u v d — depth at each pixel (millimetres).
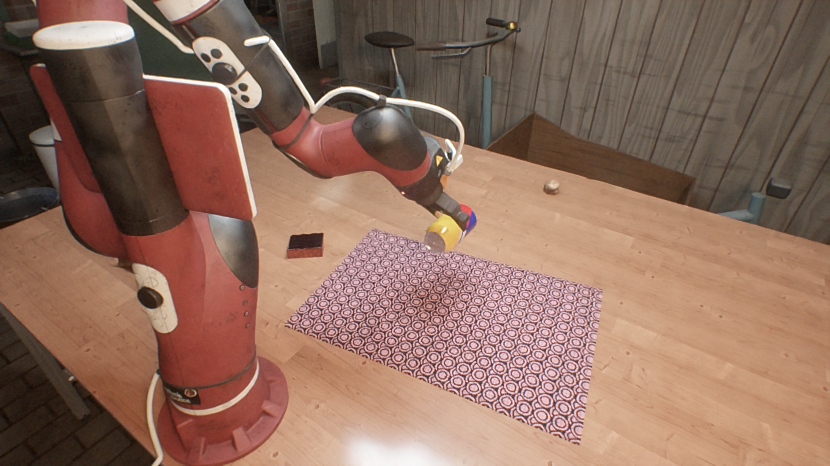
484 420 760
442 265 1089
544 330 921
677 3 1741
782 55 1639
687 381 827
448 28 2324
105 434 1500
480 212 1289
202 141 484
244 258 628
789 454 716
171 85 460
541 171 1498
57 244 1149
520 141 2095
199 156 497
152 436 699
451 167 781
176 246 546
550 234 1203
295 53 4897
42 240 1162
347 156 689
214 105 457
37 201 2381
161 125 488
